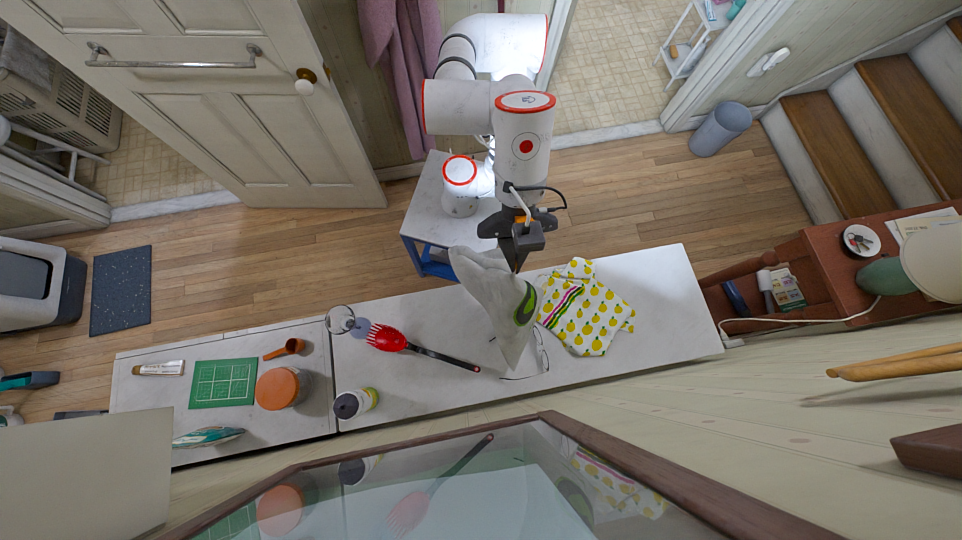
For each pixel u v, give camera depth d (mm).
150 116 1266
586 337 973
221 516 330
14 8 895
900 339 710
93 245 1914
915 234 894
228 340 1002
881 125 1792
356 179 1675
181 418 943
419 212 1300
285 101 1200
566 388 1022
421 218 1293
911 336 722
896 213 1102
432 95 500
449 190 1148
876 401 350
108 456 362
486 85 503
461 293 1024
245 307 1818
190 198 1994
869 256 1034
